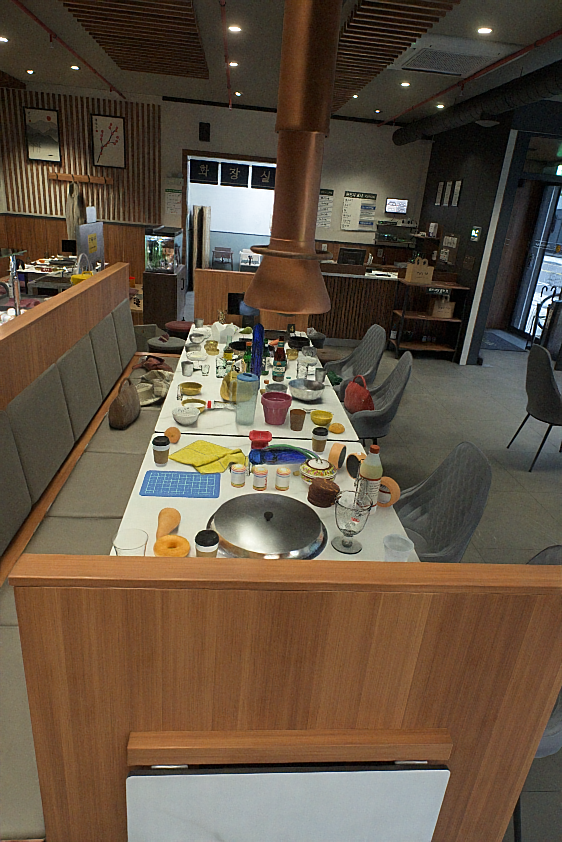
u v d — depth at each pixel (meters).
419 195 8.213
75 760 0.922
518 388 5.913
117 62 5.180
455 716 0.954
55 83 7.213
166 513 1.597
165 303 6.648
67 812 0.972
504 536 3.099
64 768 0.928
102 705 0.878
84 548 1.959
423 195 8.228
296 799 0.934
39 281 4.654
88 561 0.813
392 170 8.046
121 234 8.096
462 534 1.884
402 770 0.930
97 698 0.871
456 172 7.013
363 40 3.816
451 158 7.201
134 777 0.881
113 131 7.535
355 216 8.246
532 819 1.636
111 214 7.978
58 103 7.361
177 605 0.811
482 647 0.894
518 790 1.051
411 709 0.938
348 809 0.955
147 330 6.158
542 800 1.693
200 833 0.947
